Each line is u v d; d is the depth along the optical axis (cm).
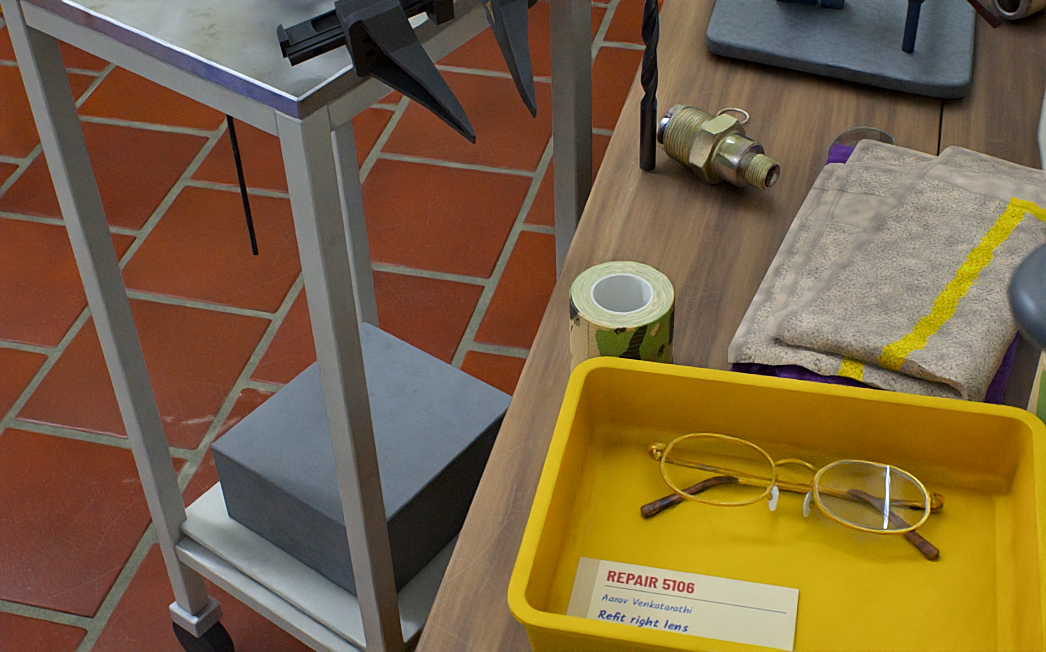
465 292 205.5
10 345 200.1
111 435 186.2
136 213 221.9
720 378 67.9
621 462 69.3
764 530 65.9
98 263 123.0
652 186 86.6
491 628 62.7
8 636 162.8
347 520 119.0
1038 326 27.6
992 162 84.8
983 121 90.7
